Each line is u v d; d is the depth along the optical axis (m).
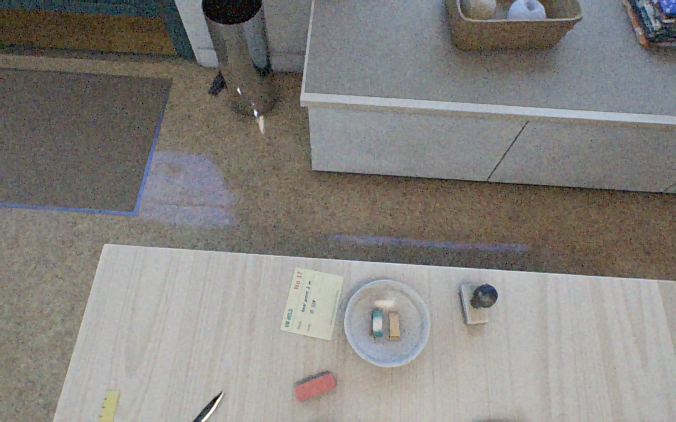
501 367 0.578
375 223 1.656
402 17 1.394
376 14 1.397
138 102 1.856
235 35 1.437
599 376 0.576
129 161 1.742
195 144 1.781
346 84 1.284
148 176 1.720
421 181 1.730
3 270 1.561
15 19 1.815
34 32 1.873
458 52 1.340
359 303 0.597
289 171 1.738
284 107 1.860
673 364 0.583
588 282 0.626
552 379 0.573
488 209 1.686
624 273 1.592
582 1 1.435
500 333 0.596
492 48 1.333
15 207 1.657
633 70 1.323
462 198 1.703
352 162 1.580
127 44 1.901
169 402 0.555
